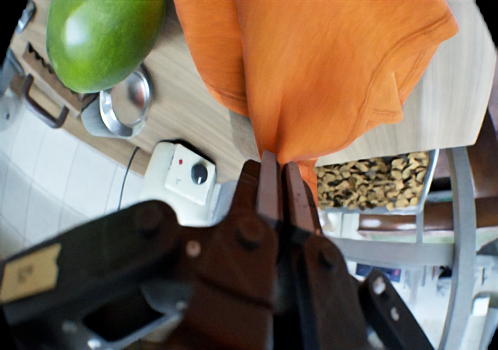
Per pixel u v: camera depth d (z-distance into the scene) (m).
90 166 0.289
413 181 0.254
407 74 0.056
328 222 2.411
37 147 0.151
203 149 0.273
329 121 0.057
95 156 0.299
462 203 0.060
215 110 0.168
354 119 0.060
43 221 0.169
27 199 0.124
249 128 0.095
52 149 0.195
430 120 0.067
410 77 0.056
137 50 0.051
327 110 0.057
